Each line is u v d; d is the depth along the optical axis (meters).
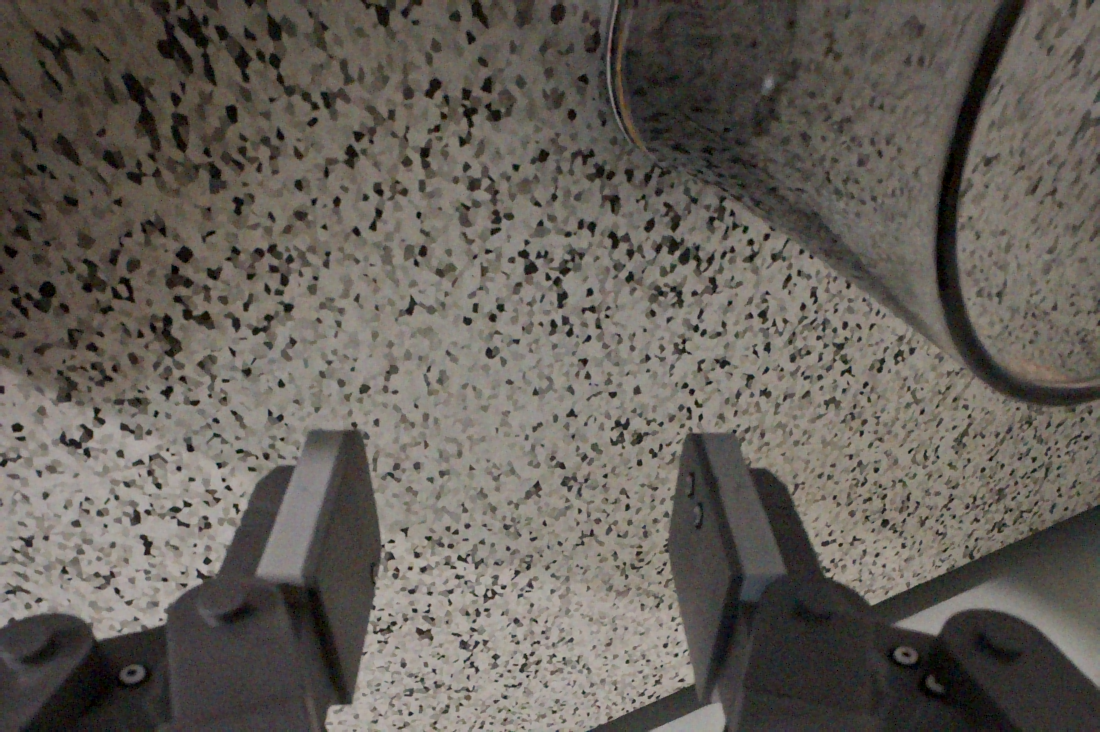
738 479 0.102
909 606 0.373
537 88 0.182
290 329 0.201
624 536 0.277
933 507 0.316
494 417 0.233
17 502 0.207
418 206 0.191
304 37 0.165
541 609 0.287
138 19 0.159
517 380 0.228
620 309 0.224
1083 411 0.306
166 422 0.206
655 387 0.243
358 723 0.296
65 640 0.077
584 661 0.311
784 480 0.283
